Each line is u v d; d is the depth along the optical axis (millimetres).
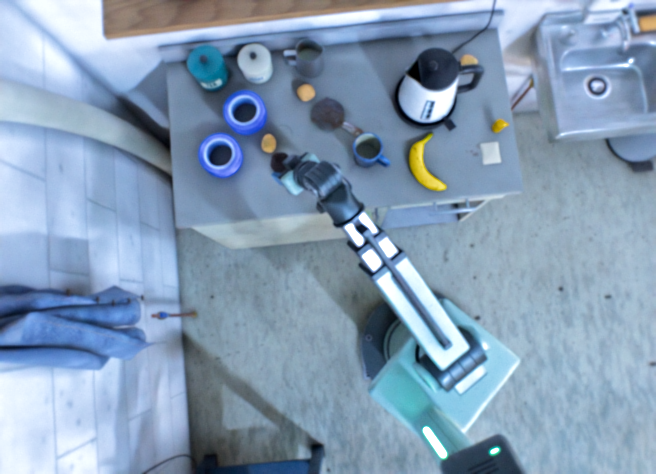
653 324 2419
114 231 1825
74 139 1597
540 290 2452
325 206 1219
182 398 2368
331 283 2480
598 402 2380
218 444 2397
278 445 2390
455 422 1545
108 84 1839
